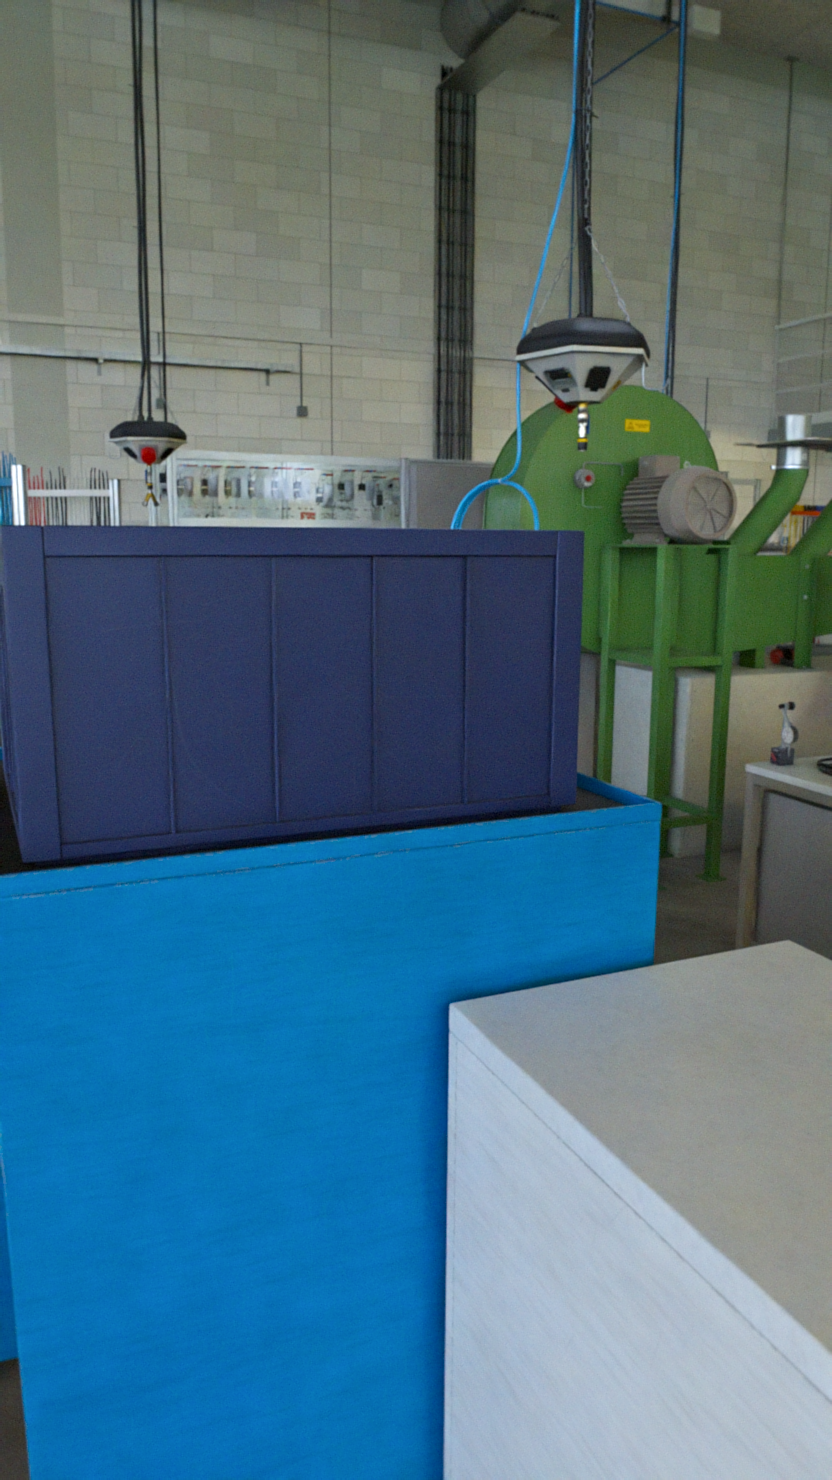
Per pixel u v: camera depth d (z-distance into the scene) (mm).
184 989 1012
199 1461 1107
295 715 1076
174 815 1037
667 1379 775
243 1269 1089
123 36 8736
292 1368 1134
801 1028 1043
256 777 1071
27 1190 983
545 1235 937
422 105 9849
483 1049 1029
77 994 971
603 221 10802
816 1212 753
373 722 1106
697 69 10939
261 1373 1119
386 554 1078
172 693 1022
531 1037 1023
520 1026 1046
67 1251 1009
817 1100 907
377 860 1071
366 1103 1115
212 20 8990
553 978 1185
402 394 10256
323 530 1047
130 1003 993
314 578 1060
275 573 1043
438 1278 1192
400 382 10227
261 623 1046
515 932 1153
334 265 9778
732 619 4505
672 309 5828
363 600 1085
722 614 4506
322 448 10029
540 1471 977
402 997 1110
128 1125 1012
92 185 8842
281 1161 1086
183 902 997
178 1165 1040
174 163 9071
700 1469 744
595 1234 858
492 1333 1055
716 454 11847
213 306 9408
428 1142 1155
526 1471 1004
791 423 5189
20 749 967
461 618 1133
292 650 1063
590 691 5331
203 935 1010
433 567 1110
